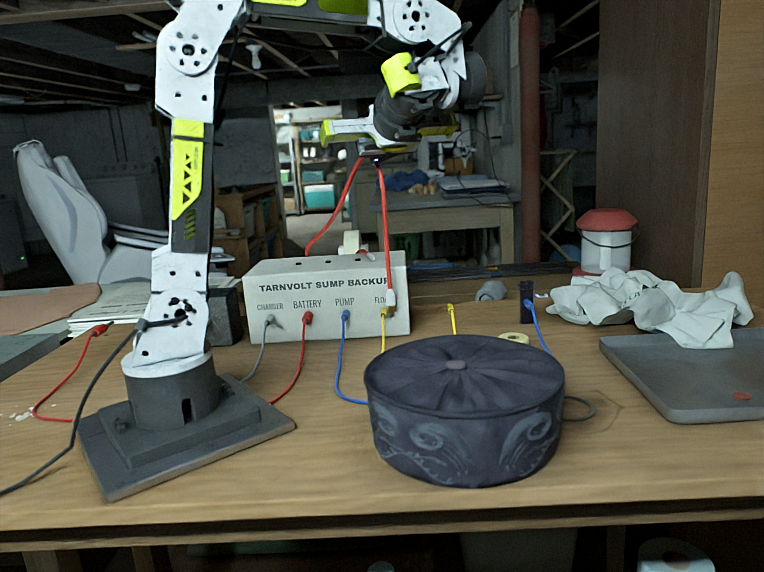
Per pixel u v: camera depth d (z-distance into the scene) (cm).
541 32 351.6
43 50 388.7
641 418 58.8
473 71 65.5
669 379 66.7
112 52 356.4
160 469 53.8
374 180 660.3
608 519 54.9
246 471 54.4
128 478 52.7
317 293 87.4
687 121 105.2
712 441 53.6
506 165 309.3
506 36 279.1
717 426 56.2
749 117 99.8
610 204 147.0
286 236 751.9
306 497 49.7
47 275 614.5
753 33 96.4
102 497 51.9
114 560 167.2
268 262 96.4
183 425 59.0
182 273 57.6
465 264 473.7
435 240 651.8
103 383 78.7
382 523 55.7
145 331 56.9
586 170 642.0
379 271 86.3
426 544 135.9
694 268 106.8
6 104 587.3
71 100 588.4
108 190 611.7
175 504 50.1
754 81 98.3
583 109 688.9
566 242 584.6
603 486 48.4
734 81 98.4
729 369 68.2
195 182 55.9
